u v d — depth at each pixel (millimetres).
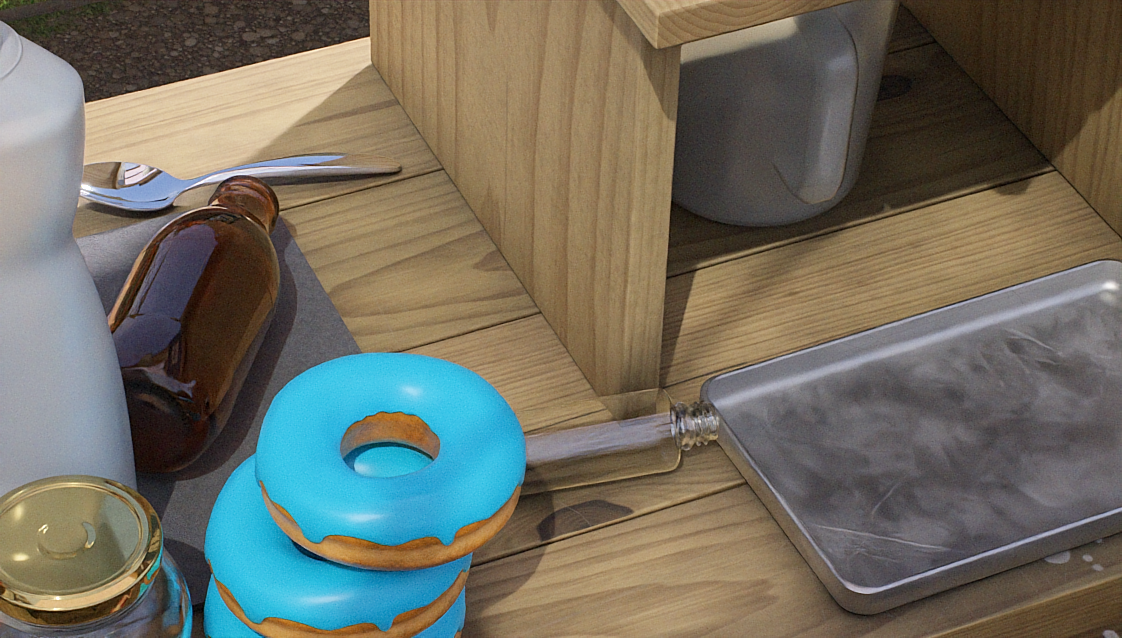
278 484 1021
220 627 1068
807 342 1242
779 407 1208
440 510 1013
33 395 1029
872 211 1310
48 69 974
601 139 1131
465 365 1227
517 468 1038
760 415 1204
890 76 1387
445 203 1309
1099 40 1271
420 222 1298
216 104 1361
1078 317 1254
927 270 1280
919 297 1266
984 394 1216
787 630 1116
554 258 1217
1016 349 1238
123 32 2843
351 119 1355
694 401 1213
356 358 1062
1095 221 1307
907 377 1223
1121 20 1250
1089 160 1304
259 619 1036
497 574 1135
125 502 1022
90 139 1339
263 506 1058
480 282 1268
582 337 1210
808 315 1255
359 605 1029
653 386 1190
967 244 1294
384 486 1018
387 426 1064
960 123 1360
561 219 1197
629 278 1145
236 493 1061
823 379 1221
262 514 1056
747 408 1207
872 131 1355
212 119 1353
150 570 1001
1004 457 1188
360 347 1234
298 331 1233
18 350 1019
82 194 1287
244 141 1340
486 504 1023
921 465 1183
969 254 1288
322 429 1038
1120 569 1144
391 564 1020
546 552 1145
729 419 1202
